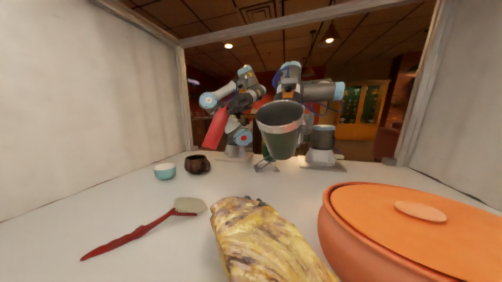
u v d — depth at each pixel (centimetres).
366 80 483.0
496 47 43.3
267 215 21.8
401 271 16.2
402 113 445.3
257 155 95.1
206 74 580.0
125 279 25.5
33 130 44.6
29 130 44.0
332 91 46.9
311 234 33.8
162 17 234.0
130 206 45.7
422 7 225.8
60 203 48.2
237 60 439.2
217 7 214.7
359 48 374.4
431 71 60.3
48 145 47.3
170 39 84.8
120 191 54.8
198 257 29.1
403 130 69.3
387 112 459.1
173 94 96.2
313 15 68.0
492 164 42.8
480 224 19.5
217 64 471.4
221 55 397.3
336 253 21.8
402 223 20.1
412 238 17.8
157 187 57.1
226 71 555.6
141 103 76.3
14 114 41.4
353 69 485.9
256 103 609.5
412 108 64.9
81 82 54.3
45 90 46.0
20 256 30.2
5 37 39.1
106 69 60.6
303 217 39.2
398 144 71.5
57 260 29.2
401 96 436.1
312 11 67.1
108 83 61.7
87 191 55.4
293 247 16.9
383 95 449.6
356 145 428.5
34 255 30.4
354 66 483.1
